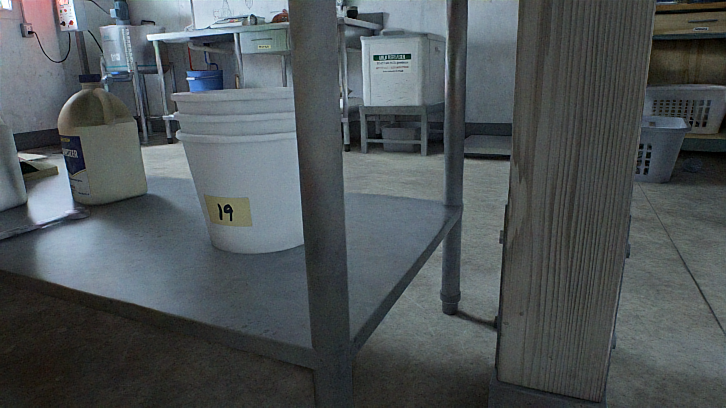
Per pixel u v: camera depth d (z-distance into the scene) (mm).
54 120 4073
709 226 1535
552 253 570
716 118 2515
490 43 3278
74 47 4179
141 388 807
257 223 702
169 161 3066
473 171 2487
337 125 408
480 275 1223
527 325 609
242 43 3314
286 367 859
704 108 2513
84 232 853
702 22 2333
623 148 507
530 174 556
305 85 389
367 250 728
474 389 784
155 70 3986
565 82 513
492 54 3293
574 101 515
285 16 3335
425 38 2791
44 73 3952
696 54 2802
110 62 3864
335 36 390
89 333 988
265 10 3935
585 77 504
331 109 398
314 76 386
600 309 564
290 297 581
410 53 2834
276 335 496
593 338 578
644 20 467
